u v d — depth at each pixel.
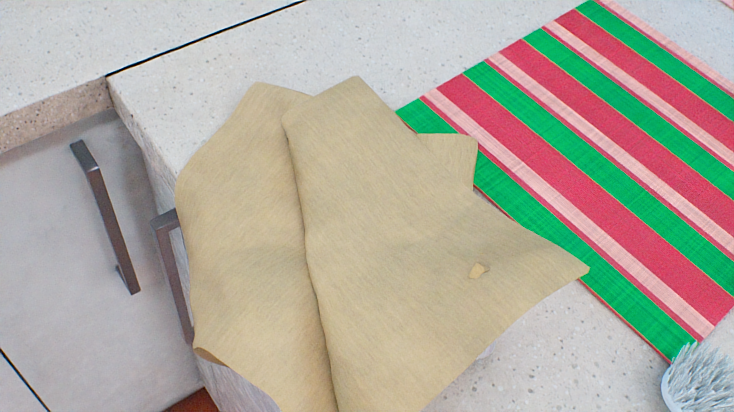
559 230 0.528
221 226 0.494
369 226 0.479
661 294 0.501
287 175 0.535
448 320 0.406
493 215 0.474
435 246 0.456
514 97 0.609
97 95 0.599
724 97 0.635
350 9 0.665
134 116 0.566
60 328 0.840
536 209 0.538
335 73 0.611
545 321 0.483
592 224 0.534
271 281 0.447
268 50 0.622
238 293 0.440
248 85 0.594
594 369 0.464
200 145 0.550
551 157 0.571
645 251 0.523
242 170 0.534
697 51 0.676
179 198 0.529
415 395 0.392
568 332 0.479
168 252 0.632
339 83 0.572
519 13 0.685
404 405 0.392
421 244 0.461
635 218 0.541
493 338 0.394
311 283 0.455
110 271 0.822
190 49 0.614
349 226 0.478
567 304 0.493
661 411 0.450
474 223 0.470
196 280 0.472
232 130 0.557
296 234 0.500
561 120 0.598
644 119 0.608
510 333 0.475
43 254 0.729
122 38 0.616
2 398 0.869
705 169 0.579
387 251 0.460
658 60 0.658
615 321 0.488
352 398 0.407
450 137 0.535
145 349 1.004
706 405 0.413
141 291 0.892
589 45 0.661
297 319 0.436
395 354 0.404
